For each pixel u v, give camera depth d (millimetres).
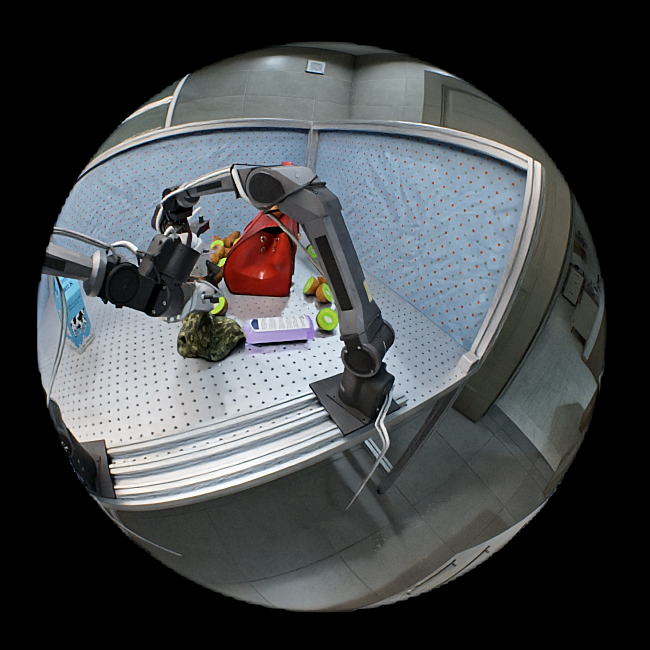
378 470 1311
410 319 797
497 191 492
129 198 821
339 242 360
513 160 383
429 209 697
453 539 934
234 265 758
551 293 982
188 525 916
